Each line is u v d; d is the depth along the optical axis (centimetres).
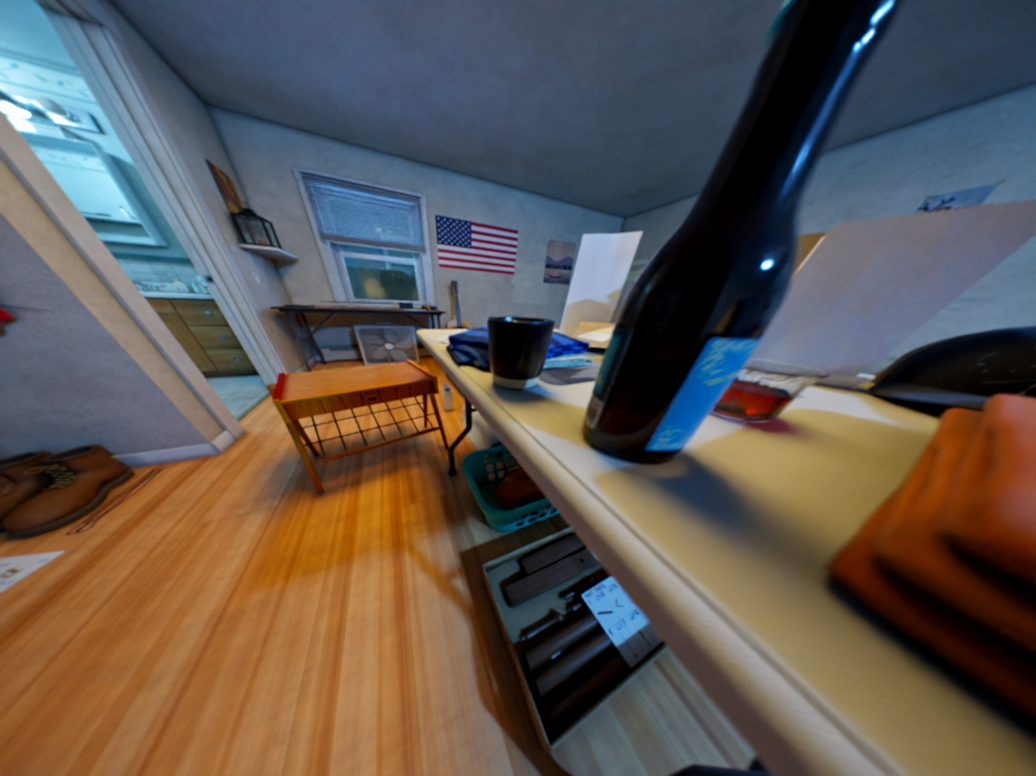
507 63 113.1
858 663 7.2
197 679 43.3
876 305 30.2
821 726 6.2
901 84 114.0
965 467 10.6
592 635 49.9
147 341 82.9
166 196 114.3
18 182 59.7
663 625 9.2
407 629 51.1
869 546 9.1
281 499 81.7
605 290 72.8
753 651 7.4
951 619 7.0
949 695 6.6
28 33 109.9
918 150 136.1
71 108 131.5
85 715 39.1
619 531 11.3
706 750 38.7
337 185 186.5
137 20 102.3
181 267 178.6
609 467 15.4
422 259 237.1
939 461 12.3
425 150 182.5
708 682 7.9
